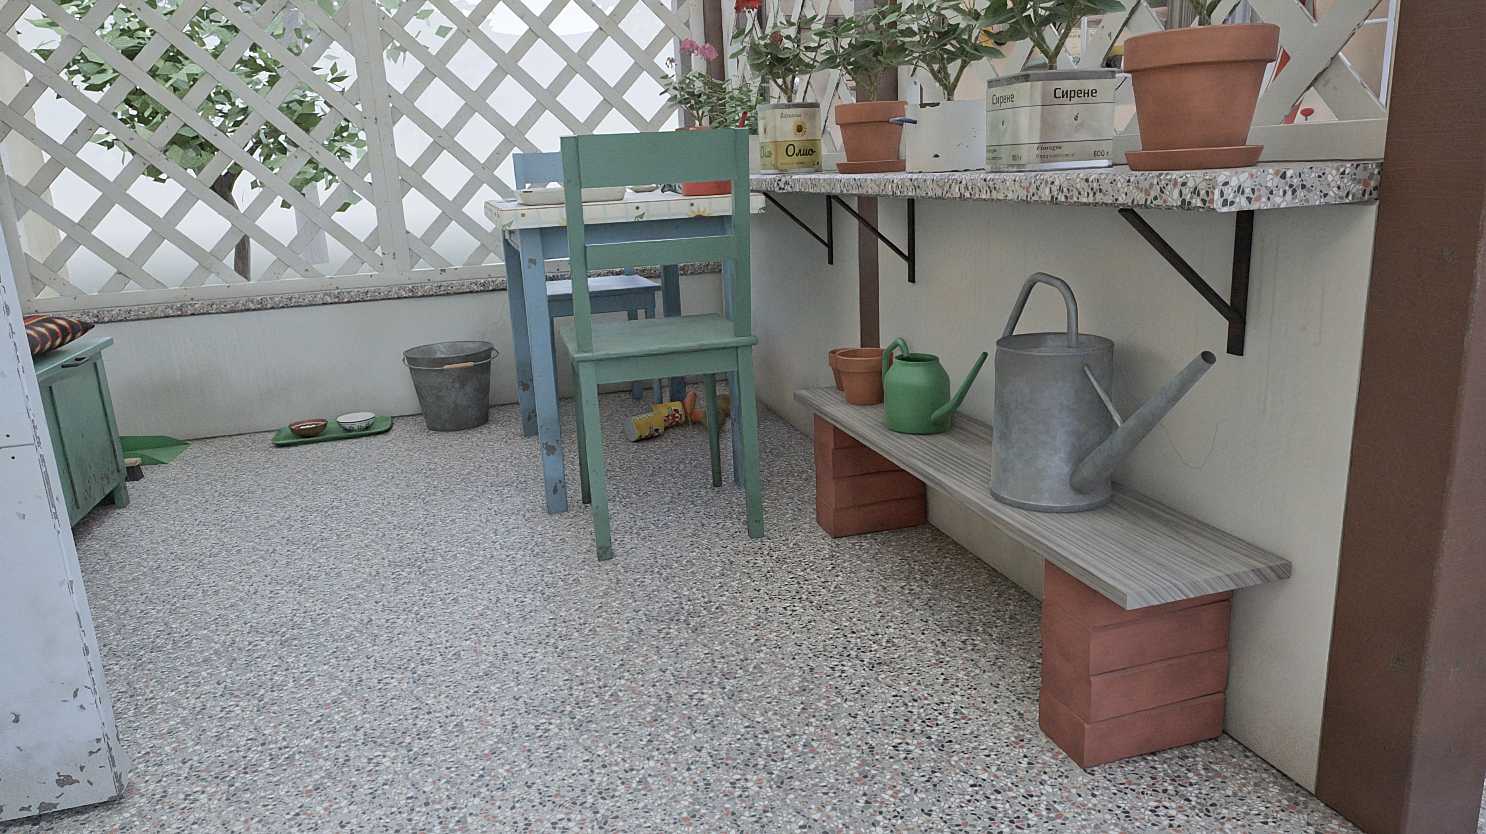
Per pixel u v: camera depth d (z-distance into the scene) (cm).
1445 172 98.1
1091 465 135.7
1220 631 132.6
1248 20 173.1
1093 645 126.9
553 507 240.7
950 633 170.7
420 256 342.1
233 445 320.3
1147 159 113.7
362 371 340.0
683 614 183.2
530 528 231.6
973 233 187.8
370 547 224.8
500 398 355.6
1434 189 99.4
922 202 206.5
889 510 217.6
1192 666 132.7
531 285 227.4
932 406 183.6
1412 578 106.8
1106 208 149.1
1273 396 122.4
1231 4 129.5
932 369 184.0
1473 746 111.8
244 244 647.9
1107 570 122.2
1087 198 119.9
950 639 168.6
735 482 256.6
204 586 207.6
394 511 248.4
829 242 258.1
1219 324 129.7
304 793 135.2
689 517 233.5
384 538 230.0
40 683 127.3
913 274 213.5
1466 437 100.7
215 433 331.0
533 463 283.4
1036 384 139.3
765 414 324.8
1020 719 144.0
